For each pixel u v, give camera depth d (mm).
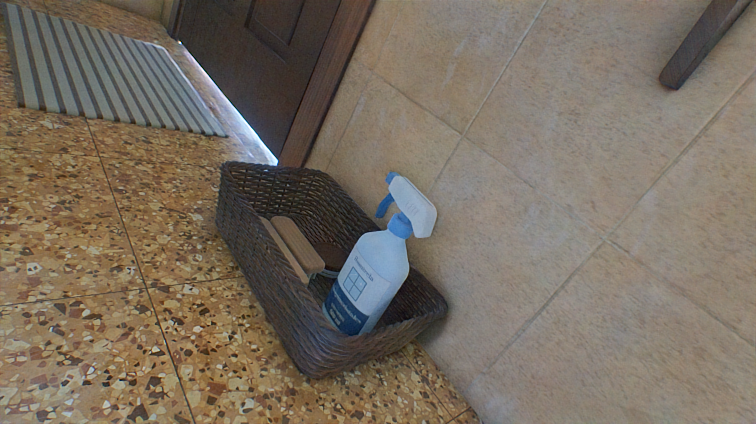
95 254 530
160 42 1378
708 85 415
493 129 585
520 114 556
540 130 537
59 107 763
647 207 453
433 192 660
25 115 706
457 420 577
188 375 451
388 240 529
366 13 754
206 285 572
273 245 541
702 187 419
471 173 610
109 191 643
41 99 757
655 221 448
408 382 595
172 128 903
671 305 438
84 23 1201
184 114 983
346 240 767
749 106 394
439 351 652
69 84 851
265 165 723
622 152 470
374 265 532
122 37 1231
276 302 548
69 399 379
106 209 607
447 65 640
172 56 1315
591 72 493
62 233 533
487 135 592
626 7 467
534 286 543
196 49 1337
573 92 508
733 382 402
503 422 575
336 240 784
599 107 487
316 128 861
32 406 362
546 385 532
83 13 1269
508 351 569
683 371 431
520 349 557
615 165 475
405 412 547
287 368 519
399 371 605
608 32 480
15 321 415
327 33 852
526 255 551
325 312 606
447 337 642
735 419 401
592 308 493
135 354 444
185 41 1402
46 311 438
